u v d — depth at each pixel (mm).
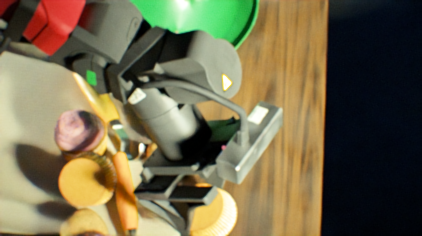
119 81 942
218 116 1233
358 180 2023
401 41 2200
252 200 1169
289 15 1310
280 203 1165
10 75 1281
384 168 2035
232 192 1176
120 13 958
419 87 2134
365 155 2053
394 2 2258
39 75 1278
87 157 1137
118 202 1153
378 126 2088
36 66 1287
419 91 2129
